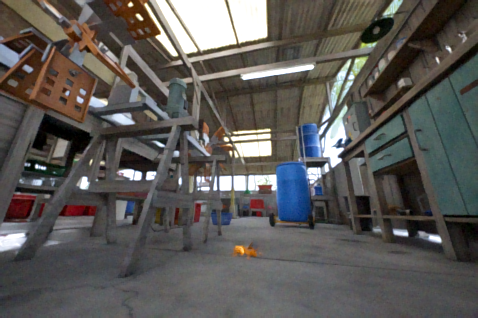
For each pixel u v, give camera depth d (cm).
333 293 45.9
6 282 47.4
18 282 47.6
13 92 62.7
